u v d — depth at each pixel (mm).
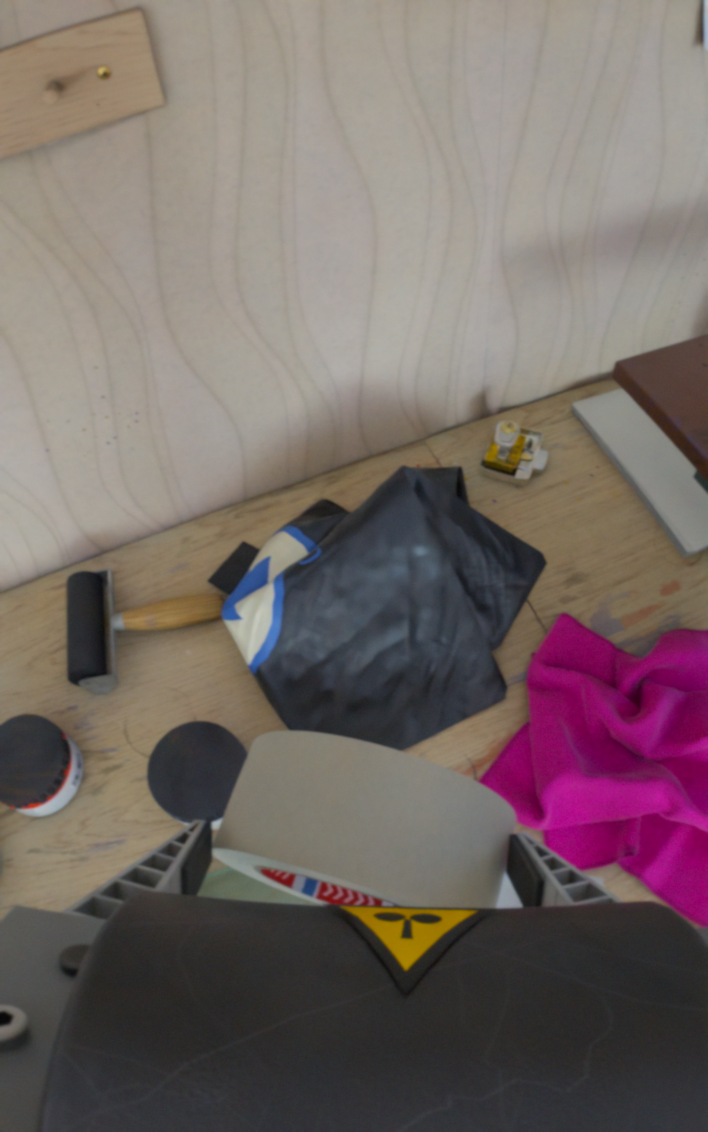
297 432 617
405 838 165
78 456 536
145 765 506
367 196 455
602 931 56
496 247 533
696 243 608
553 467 651
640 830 446
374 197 457
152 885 146
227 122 375
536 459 648
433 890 161
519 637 549
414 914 61
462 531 520
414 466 664
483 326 600
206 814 443
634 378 410
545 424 686
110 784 498
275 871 210
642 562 581
